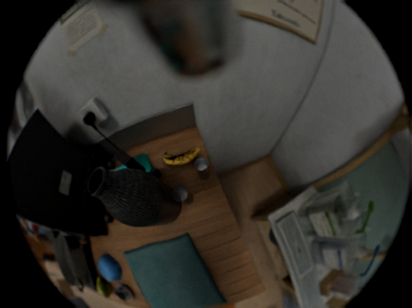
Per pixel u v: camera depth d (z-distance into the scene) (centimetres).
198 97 39.0
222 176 123.0
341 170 39.4
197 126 51.6
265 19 16.6
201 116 47.4
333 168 48.5
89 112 21.4
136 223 14.5
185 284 17.9
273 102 53.8
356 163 28.2
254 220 95.3
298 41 23.5
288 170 98.1
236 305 44.3
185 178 36.1
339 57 18.7
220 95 41.3
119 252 21.6
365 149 22.9
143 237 25.7
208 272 20.2
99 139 33.5
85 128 26.8
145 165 36.9
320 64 33.0
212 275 19.9
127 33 13.0
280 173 111.4
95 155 31.5
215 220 28.7
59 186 12.1
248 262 21.3
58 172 12.7
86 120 20.6
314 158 64.5
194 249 24.0
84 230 15.2
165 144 44.5
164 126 42.9
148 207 15.8
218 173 115.9
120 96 26.6
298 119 69.9
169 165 39.1
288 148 90.9
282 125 79.2
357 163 27.5
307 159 71.8
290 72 38.2
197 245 25.0
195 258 22.6
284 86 45.4
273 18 15.9
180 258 22.5
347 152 36.1
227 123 56.9
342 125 36.1
